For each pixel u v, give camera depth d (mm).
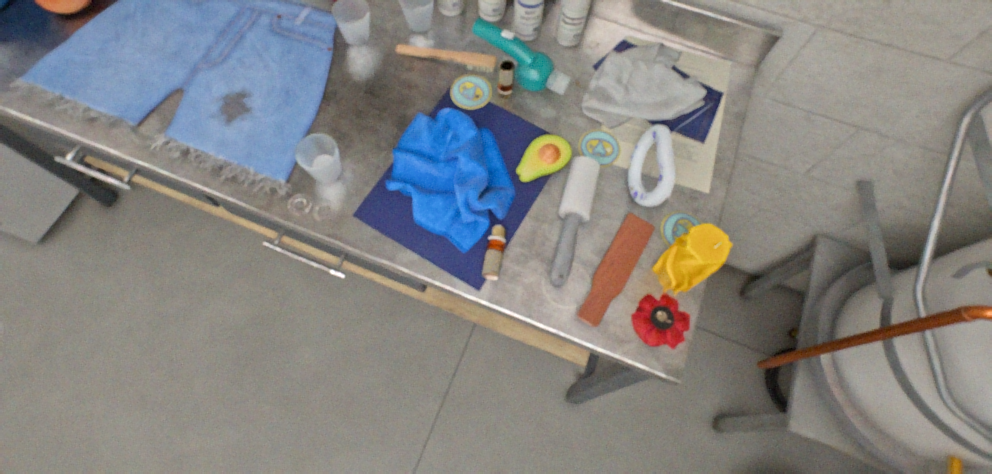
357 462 1548
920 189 1162
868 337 973
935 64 901
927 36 865
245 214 1009
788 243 1549
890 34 884
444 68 1011
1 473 1528
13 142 1480
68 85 972
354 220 883
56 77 979
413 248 860
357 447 1564
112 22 1032
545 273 853
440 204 866
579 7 942
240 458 1547
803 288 1749
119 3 1055
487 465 1551
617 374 1014
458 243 854
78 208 1851
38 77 977
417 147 926
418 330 1704
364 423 1590
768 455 1576
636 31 1057
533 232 881
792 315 1746
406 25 1052
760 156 1267
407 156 889
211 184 905
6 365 1642
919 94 961
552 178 921
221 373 1640
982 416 913
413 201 861
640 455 1569
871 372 1104
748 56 1009
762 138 1211
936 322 834
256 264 1781
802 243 1520
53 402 1601
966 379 908
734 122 975
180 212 1851
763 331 1723
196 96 970
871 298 1158
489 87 989
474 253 859
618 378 1030
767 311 1750
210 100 966
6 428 1573
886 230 1326
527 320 823
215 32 1026
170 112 961
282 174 909
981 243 975
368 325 1707
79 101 958
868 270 1326
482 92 984
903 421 1075
